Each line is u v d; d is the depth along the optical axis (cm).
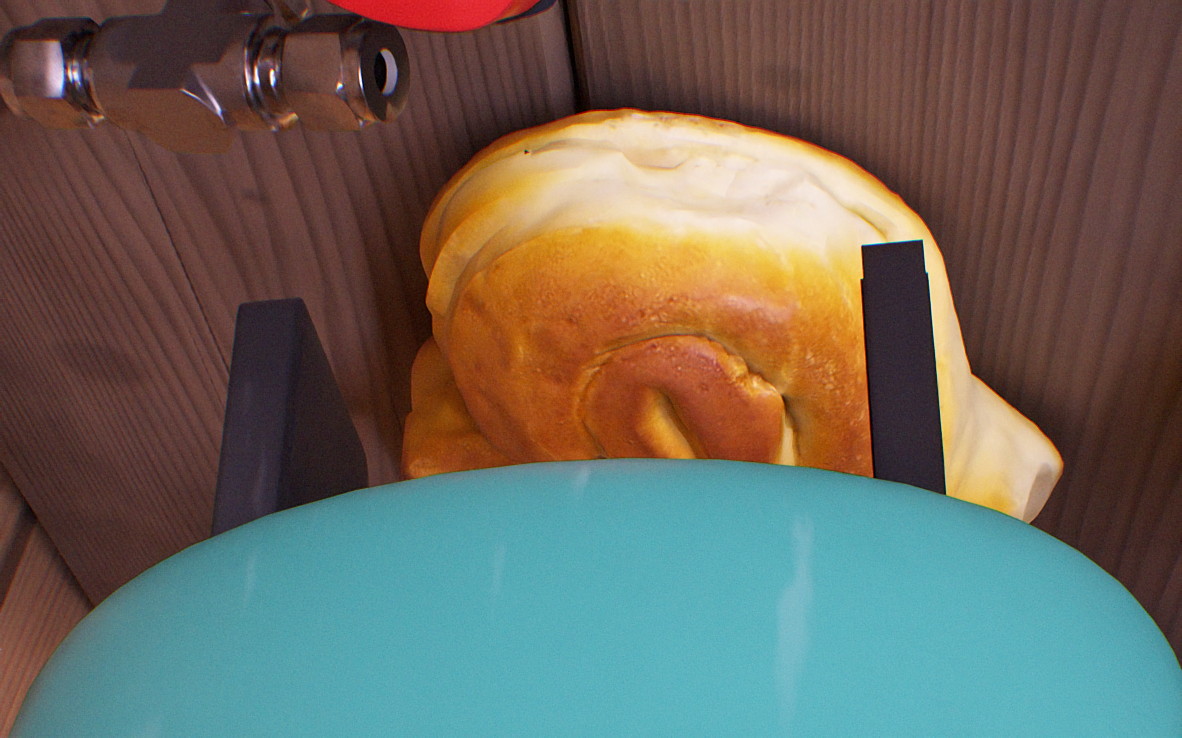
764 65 39.1
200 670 11.9
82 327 53.6
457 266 41.7
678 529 11.7
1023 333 44.5
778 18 38.0
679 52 39.4
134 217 48.6
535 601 11.5
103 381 55.8
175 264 49.9
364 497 12.4
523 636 11.3
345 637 11.6
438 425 46.5
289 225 47.4
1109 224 40.8
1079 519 50.4
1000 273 42.9
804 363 40.0
